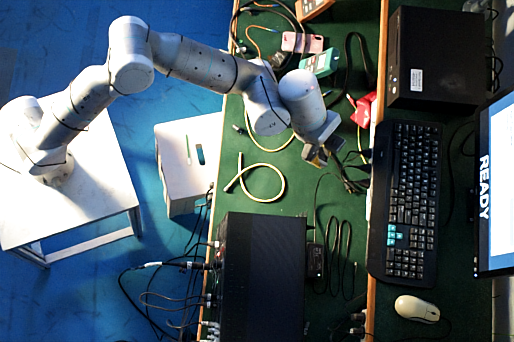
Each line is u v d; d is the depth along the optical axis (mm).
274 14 2137
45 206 1954
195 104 2801
